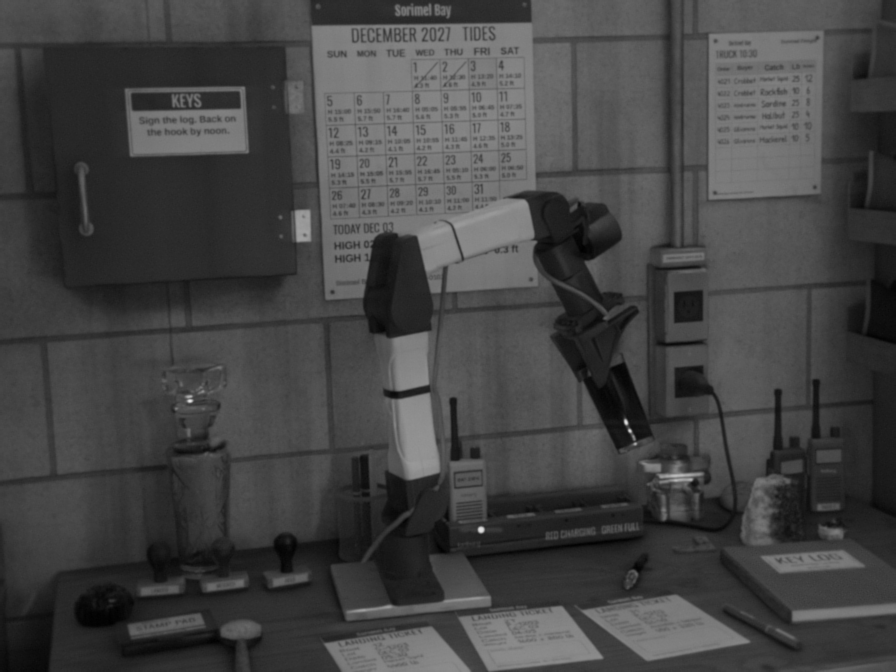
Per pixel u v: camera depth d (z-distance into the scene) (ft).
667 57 7.108
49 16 6.309
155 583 6.209
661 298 7.137
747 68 7.217
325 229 6.755
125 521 6.717
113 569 6.635
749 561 6.255
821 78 7.334
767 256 7.416
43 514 6.611
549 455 7.249
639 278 7.241
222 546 6.198
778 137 7.318
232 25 6.520
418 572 6.082
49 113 6.100
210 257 6.361
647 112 7.122
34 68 6.323
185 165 6.275
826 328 7.569
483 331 7.057
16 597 6.634
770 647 5.432
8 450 6.528
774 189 7.355
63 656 5.586
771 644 5.461
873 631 5.575
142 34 6.422
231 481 6.824
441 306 6.123
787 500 6.597
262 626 5.816
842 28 7.340
